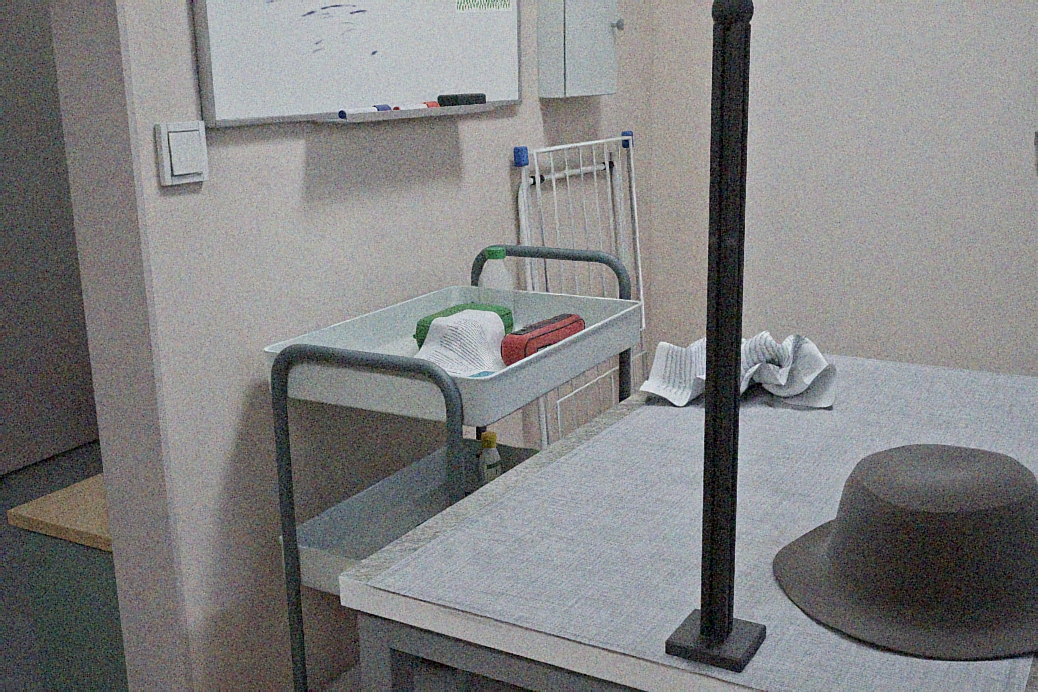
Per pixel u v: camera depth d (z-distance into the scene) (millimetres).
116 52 1387
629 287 1911
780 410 1419
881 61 2596
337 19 1723
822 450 1269
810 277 2791
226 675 1672
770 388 1465
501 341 1735
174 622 1578
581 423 2704
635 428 1360
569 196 2403
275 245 1671
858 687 787
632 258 2879
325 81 1713
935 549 858
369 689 1007
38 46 3349
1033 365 2582
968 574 857
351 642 1948
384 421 1969
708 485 810
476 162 2154
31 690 2204
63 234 3495
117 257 1468
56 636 1935
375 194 1878
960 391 1485
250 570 1695
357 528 1873
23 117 3325
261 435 1686
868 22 2591
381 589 958
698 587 943
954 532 856
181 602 1571
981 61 2494
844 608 887
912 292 2678
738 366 793
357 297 1863
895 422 1363
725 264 767
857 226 2707
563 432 2620
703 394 1494
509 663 917
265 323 1669
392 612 958
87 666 1910
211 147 1536
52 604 1919
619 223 2716
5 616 2509
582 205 2587
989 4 2461
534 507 1122
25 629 2448
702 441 1308
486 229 2213
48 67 3387
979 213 2566
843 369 1602
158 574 1571
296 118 1657
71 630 1909
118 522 1589
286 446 1617
